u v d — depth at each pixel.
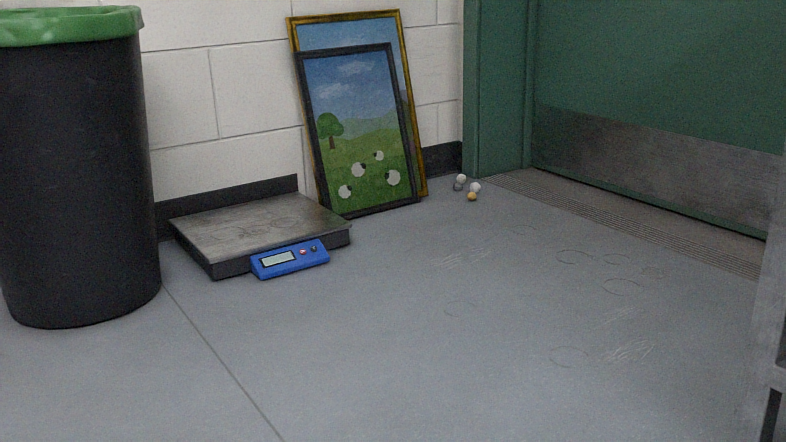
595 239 1.611
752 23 1.471
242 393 1.077
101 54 1.146
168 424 1.009
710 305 1.299
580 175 1.990
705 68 1.586
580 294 1.355
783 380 0.755
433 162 2.084
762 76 1.479
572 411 1.011
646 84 1.731
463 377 1.101
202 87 1.627
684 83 1.641
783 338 0.751
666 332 1.212
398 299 1.357
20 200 1.162
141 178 1.296
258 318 1.301
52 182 1.160
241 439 0.973
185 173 1.667
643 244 1.576
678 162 1.703
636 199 1.861
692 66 1.613
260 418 1.016
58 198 1.175
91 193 1.201
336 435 0.976
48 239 1.198
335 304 1.345
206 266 1.469
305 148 1.829
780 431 0.956
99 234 1.236
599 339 1.197
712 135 1.610
